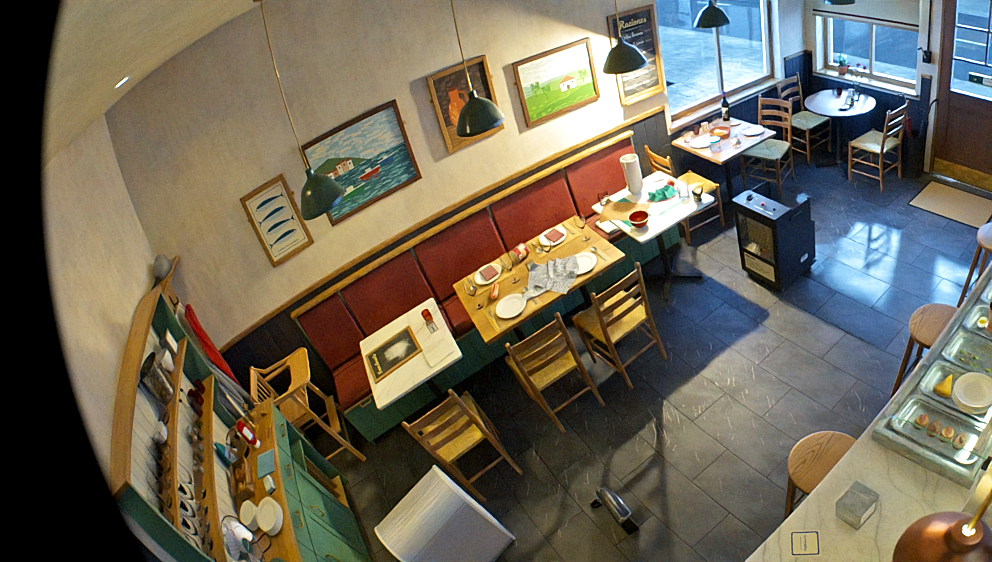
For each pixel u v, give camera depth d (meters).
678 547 1.988
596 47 3.514
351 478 1.763
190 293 1.036
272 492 0.847
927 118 5.024
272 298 1.676
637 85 3.933
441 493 1.493
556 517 2.025
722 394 2.913
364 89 2.116
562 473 2.287
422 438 1.643
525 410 2.641
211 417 0.724
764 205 3.505
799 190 5.029
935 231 4.395
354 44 1.976
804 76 5.729
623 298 2.655
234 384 1.161
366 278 2.304
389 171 2.383
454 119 2.715
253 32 1.328
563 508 2.085
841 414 2.790
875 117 5.423
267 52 1.454
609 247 3.026
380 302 2.395
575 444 2.481
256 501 0.736
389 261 2.451
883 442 1.503
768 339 3.335
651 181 3.740
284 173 1.717
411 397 2.327
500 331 2.320
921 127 4.962
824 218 4.602
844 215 4.640
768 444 2.601
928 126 5.070
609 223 3.716
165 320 0.642
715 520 2.152
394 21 2.167
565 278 2.726
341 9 1.829
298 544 0.742
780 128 5.663
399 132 2.391
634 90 3.924
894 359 3.161
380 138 2.281
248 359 1.445
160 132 0.788
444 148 2.712
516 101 3.093
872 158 5.366
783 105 4.875
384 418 2.135
